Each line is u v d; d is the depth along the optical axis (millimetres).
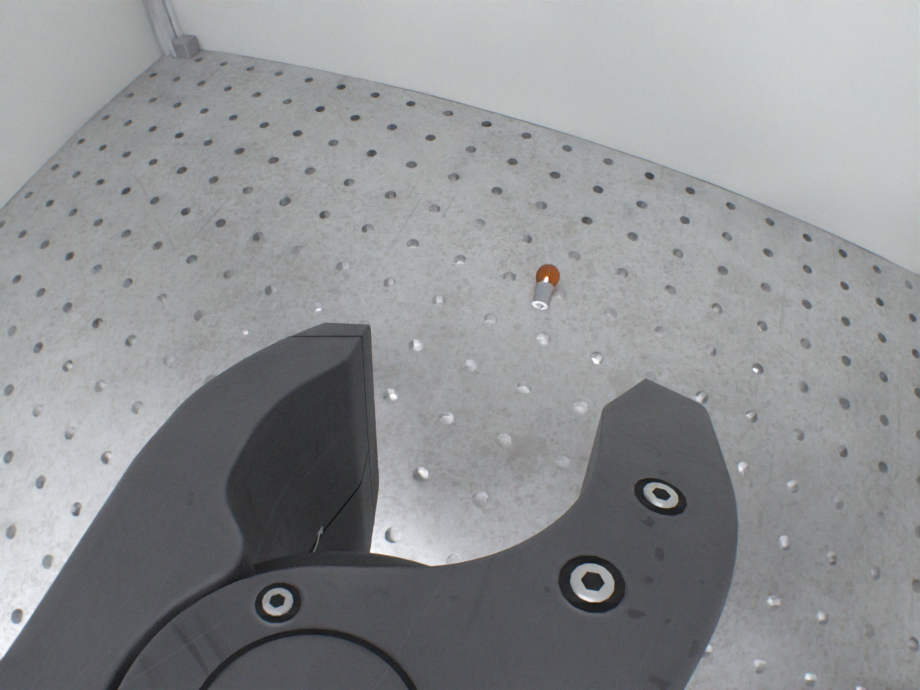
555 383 453
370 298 487
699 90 496
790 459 425
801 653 345
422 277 501
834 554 385
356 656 50
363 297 487
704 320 492
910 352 487
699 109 514
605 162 602
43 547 357
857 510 402
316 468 106
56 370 435
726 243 542
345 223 530
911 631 348
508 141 602
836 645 346
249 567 62
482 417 435
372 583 58
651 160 596
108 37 584
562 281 506
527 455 421
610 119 572
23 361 437
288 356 106
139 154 579
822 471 420
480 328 476
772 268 529
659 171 591
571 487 409
